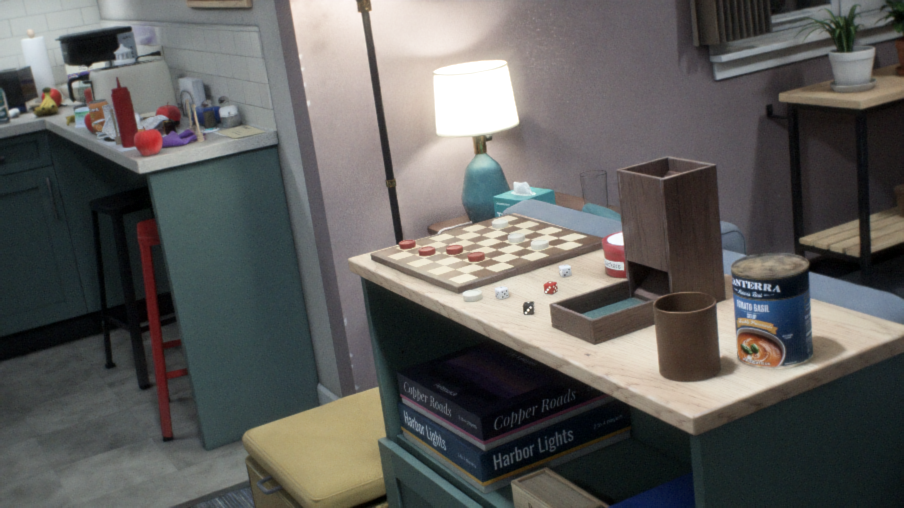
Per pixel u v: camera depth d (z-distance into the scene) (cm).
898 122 429.2
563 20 351.9
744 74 389.7
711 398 130.0
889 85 375.0
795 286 132.8
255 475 260.0
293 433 254.7
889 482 145.6
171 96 406.3
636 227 157.9
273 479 251.6
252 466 260.3
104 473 349.1
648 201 154.0
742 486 133.2
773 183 405.1
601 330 149.9
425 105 334.9
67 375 437.2
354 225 331.1
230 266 347.3
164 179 333.0
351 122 324.8
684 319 132.7
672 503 165.6
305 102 318.5
